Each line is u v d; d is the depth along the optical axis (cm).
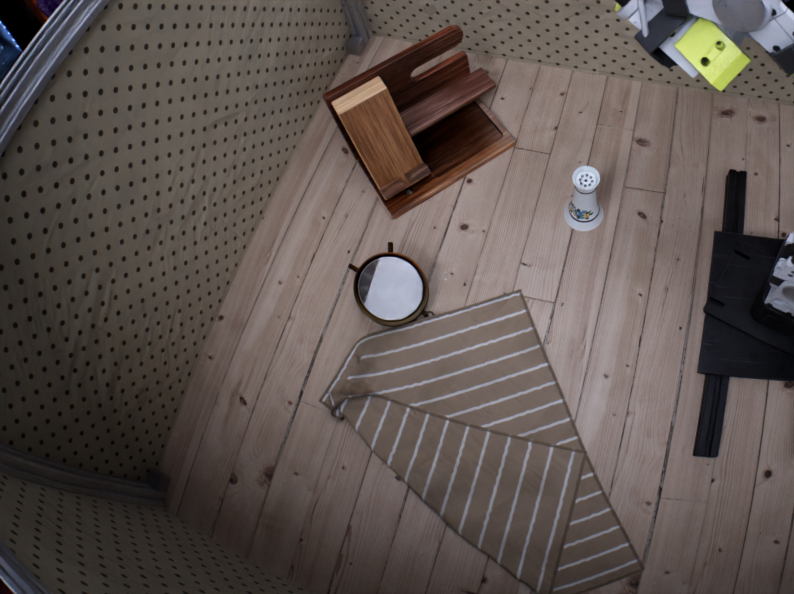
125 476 47.4
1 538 12.4
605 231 88.7
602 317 78.9
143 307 58.4
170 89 64.4
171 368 62.7
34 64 39.6
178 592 27.4
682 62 48.1
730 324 73.3
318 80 103.4
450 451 64.4
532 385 71.7
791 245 65.4
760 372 68.7
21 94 38.1
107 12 51.9
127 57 56.0
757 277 77.8
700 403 69.2
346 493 58.6
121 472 46.8
